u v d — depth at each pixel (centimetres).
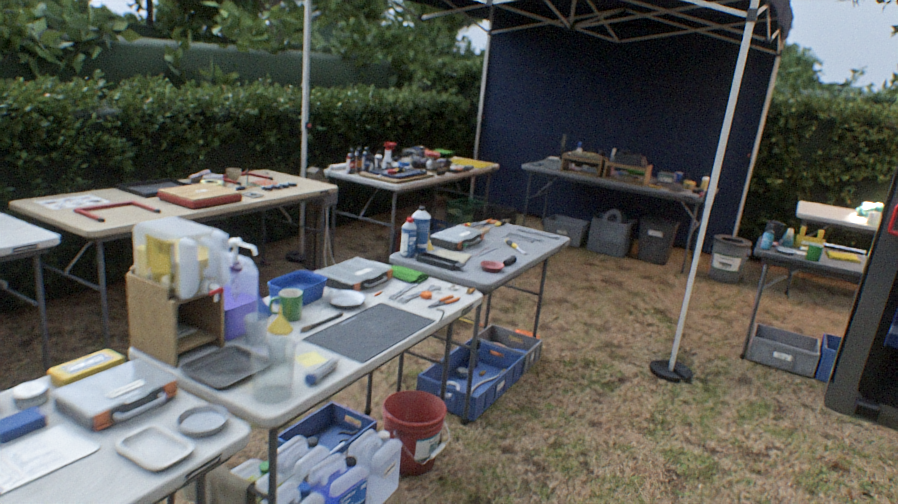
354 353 193.8
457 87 757.7
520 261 299.2
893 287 210.2
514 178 718.9
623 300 484.4
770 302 515.0
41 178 355.1
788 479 278.0
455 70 765.3
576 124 667.9
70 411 146.1
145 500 126.6
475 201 690.0
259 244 520.3
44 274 363.0
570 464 273.2
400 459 251.0
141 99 403.3
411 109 664.9
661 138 626.6
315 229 444.5
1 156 334.7
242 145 477.3
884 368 217.5
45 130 343.3
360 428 273.8
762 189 609.8
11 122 328.6
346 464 221.0
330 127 552.0
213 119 448.8
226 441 145.4
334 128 560.0
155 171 413.1
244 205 362.9
